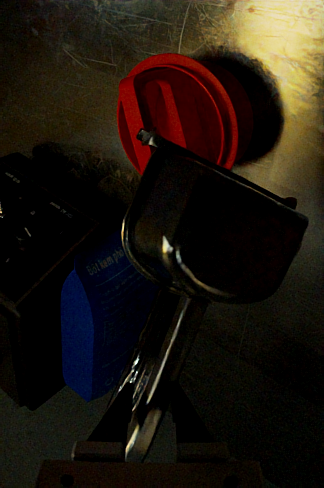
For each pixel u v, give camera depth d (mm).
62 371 551
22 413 687
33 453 632
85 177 572
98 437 223
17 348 503
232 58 370
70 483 182
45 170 587
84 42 468
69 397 726
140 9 404
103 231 509
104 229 510
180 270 236
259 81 364
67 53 492
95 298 425
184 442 219
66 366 534
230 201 235
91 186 572
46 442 651
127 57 441
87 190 581
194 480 186
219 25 362
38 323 486
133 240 267
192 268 238
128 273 452
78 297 431
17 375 536
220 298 250
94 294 424
